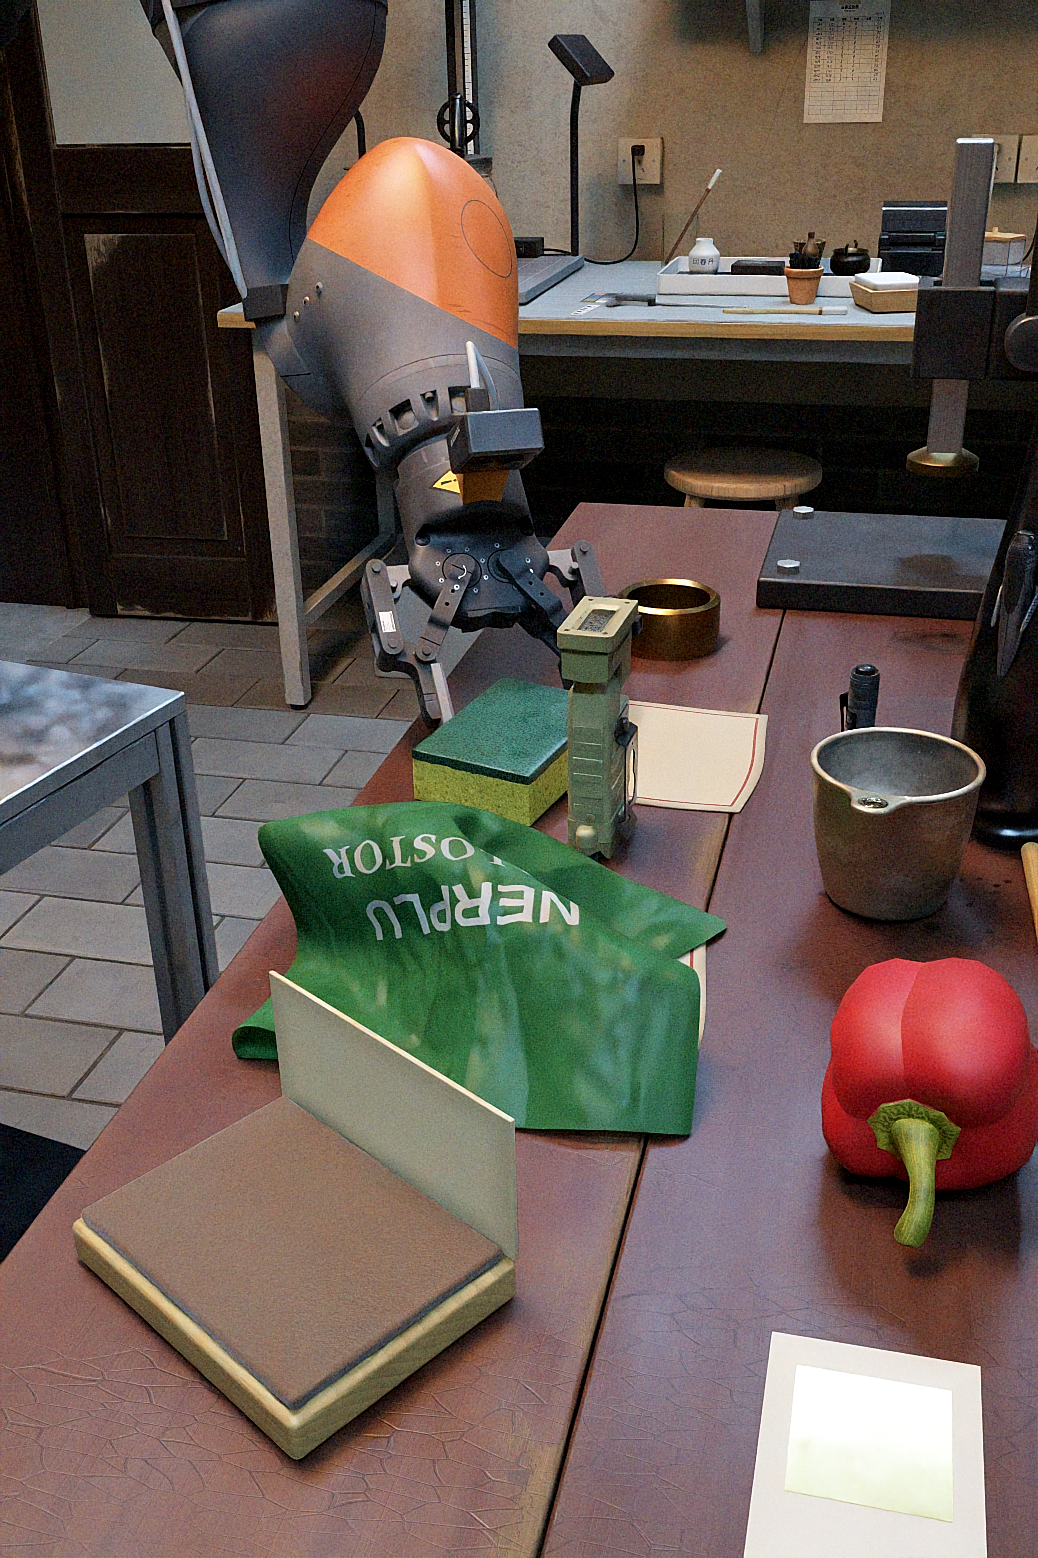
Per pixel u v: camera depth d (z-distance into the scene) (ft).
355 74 3.022
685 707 2.988
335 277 2.918
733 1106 1.874
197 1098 1.910
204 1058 1.986
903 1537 1.327
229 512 10.860
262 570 10.955
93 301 10.358
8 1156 4.581
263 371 8.795
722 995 2.092
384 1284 1.521
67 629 11.173
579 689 2.329
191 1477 1.402
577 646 2.271
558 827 2.551
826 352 8.014
